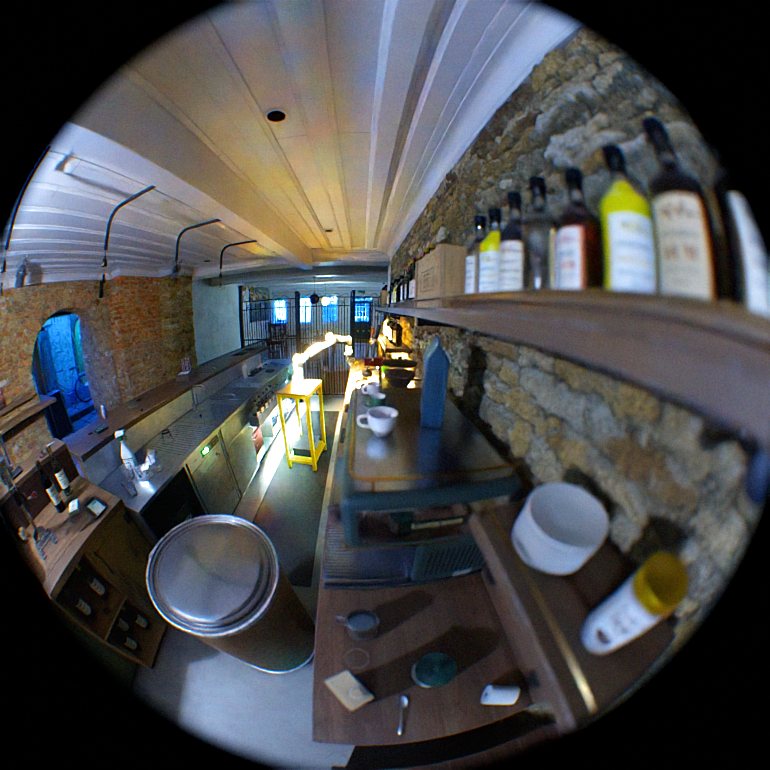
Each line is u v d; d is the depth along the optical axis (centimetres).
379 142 87.0
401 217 200.2
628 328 15.2
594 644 7.3
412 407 89.0
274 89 40.9
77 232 56.8
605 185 23.0
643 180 13.9
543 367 53.1
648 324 12.6
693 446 12.1
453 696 20.2
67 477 44.9
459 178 86.5
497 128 48.4
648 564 8.5
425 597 55.0
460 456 58.2
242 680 39.2
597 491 31.7
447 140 77.5
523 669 22.2
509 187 55.0
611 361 13.3
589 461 35.1
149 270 242.8
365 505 44.0
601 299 18.4
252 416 223.2
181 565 49.0
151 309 269.5
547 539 21.7
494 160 56.1
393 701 20.6
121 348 213.7
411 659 33.9
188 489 117.9
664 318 10.6
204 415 189.7
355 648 37.4
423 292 85.7
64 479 38.8
